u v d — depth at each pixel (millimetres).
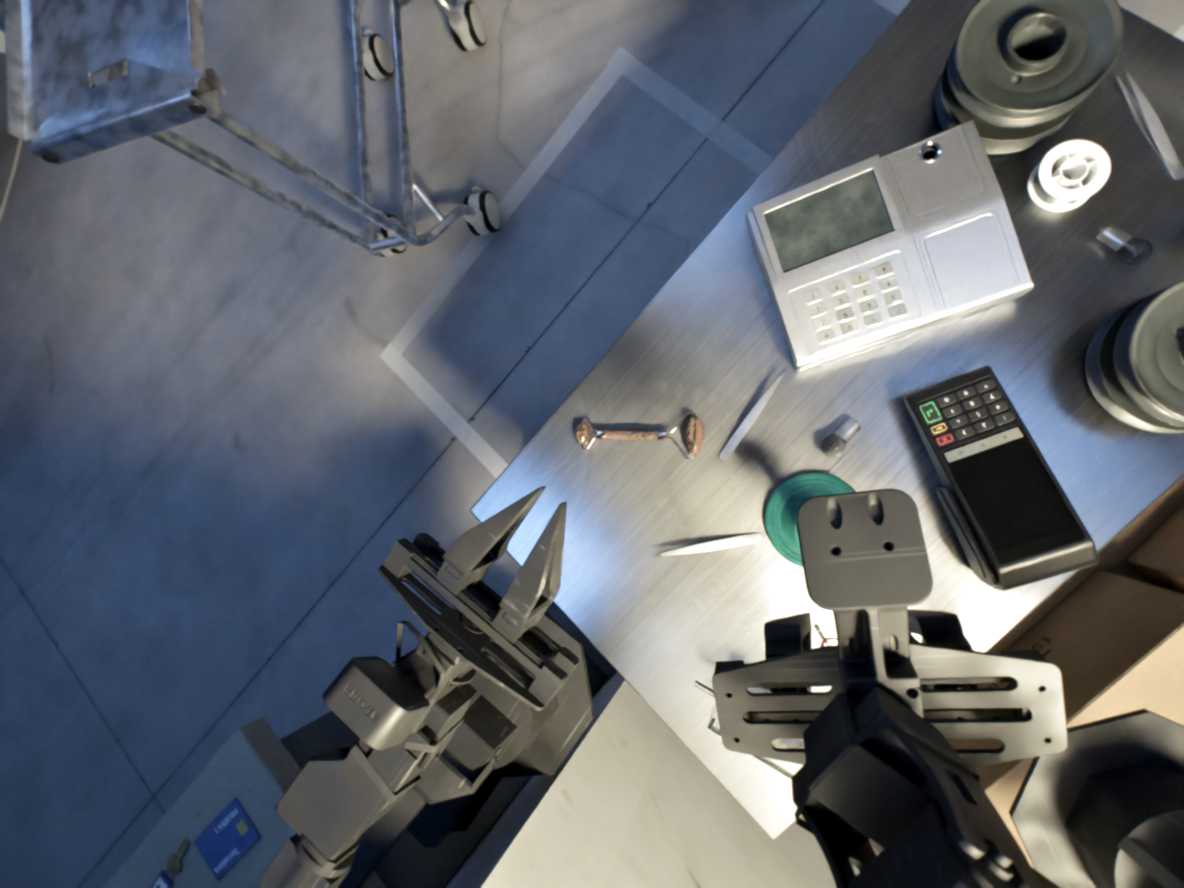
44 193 2195
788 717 315
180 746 1910
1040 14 532
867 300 598
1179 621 848
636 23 1569
